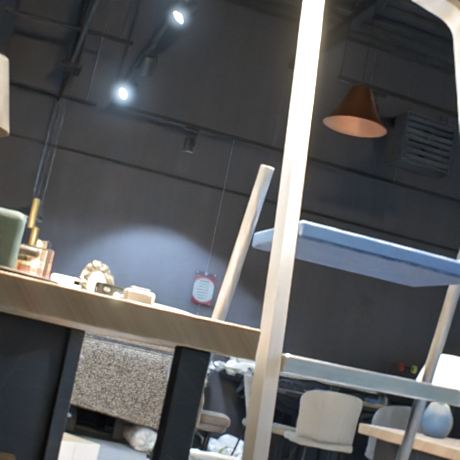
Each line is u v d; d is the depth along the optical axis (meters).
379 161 9.786
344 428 5.982
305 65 1.587
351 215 9.624
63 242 8.712
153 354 7.457
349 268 1.686
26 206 8.076
